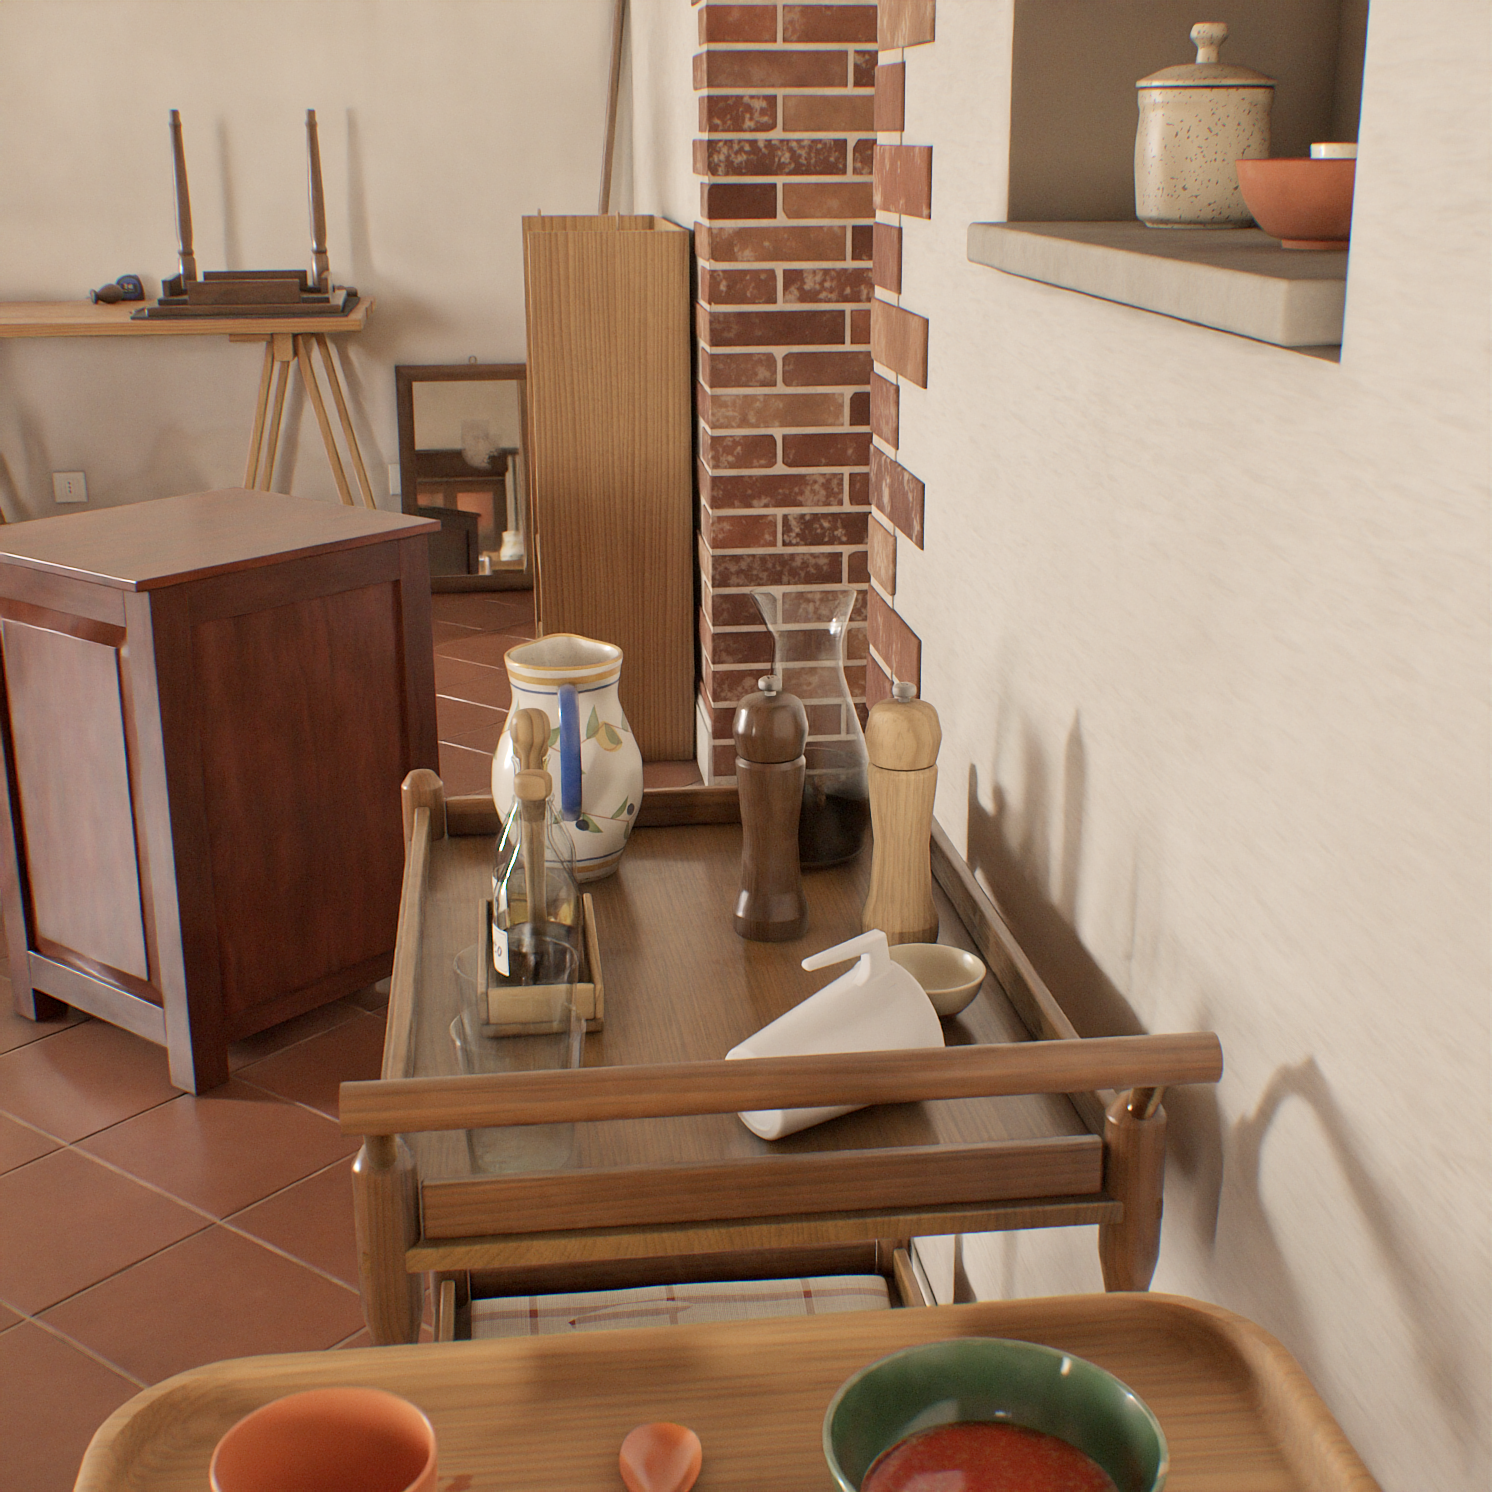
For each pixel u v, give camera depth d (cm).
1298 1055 99.7
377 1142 100.3
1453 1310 84.0
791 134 350.4
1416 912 85.9
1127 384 122.5
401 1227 103.4
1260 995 104.5
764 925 142.8
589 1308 174.0
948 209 168.5
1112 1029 131.0
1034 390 143.8
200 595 249.4
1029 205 152.3
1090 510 131.3
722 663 376.6
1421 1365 87.2
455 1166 112.3
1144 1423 66.2
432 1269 104.4
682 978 137.2
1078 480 133.7
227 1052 276.2
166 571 246.4
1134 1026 126.3
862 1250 181.2
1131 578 123.2
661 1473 70.8
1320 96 152.6
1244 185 114.7
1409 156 83.8
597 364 378.8
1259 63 151.3
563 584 390.3
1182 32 149.9
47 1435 195.0
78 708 259.7
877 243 197.6
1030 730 148.7
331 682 270.2
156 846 255.4
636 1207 105.7
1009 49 149.1
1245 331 96.3
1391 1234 89.7
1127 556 123.9
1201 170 137.7
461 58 523.3
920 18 174.1
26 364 532.2
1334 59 151.9
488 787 387.9
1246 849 105.7
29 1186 241.3
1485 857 79.6
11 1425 196.5
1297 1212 100.6
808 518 370.5
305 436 546.5
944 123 168.7
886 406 196.2
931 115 173.5
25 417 536.1
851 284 359.0
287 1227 232.0
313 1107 260.5
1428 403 82.9
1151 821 121.3
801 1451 72.1
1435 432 82.4
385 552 272.0
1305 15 150.7
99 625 253.6
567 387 379.4
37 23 508.5
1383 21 85.7
